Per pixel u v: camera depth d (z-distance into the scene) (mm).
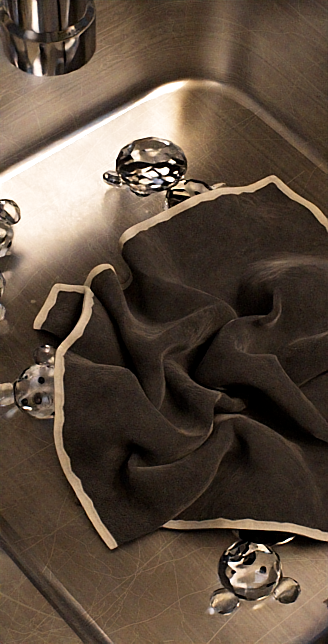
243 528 535
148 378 575
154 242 628
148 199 671
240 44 682
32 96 644
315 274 601
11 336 623
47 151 686
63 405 566
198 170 683
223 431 562
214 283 639
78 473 566
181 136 695
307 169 685
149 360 573
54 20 284
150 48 682
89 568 559
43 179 677
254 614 549
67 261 648
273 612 550
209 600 552
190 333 586
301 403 567
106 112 700
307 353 583
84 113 689
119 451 561
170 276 625
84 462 562
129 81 695
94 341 591
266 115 703
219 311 597
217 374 570
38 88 642
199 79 714
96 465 563
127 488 561
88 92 676
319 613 550
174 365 597
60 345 594
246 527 534
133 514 561
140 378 579
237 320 589
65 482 581
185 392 573
